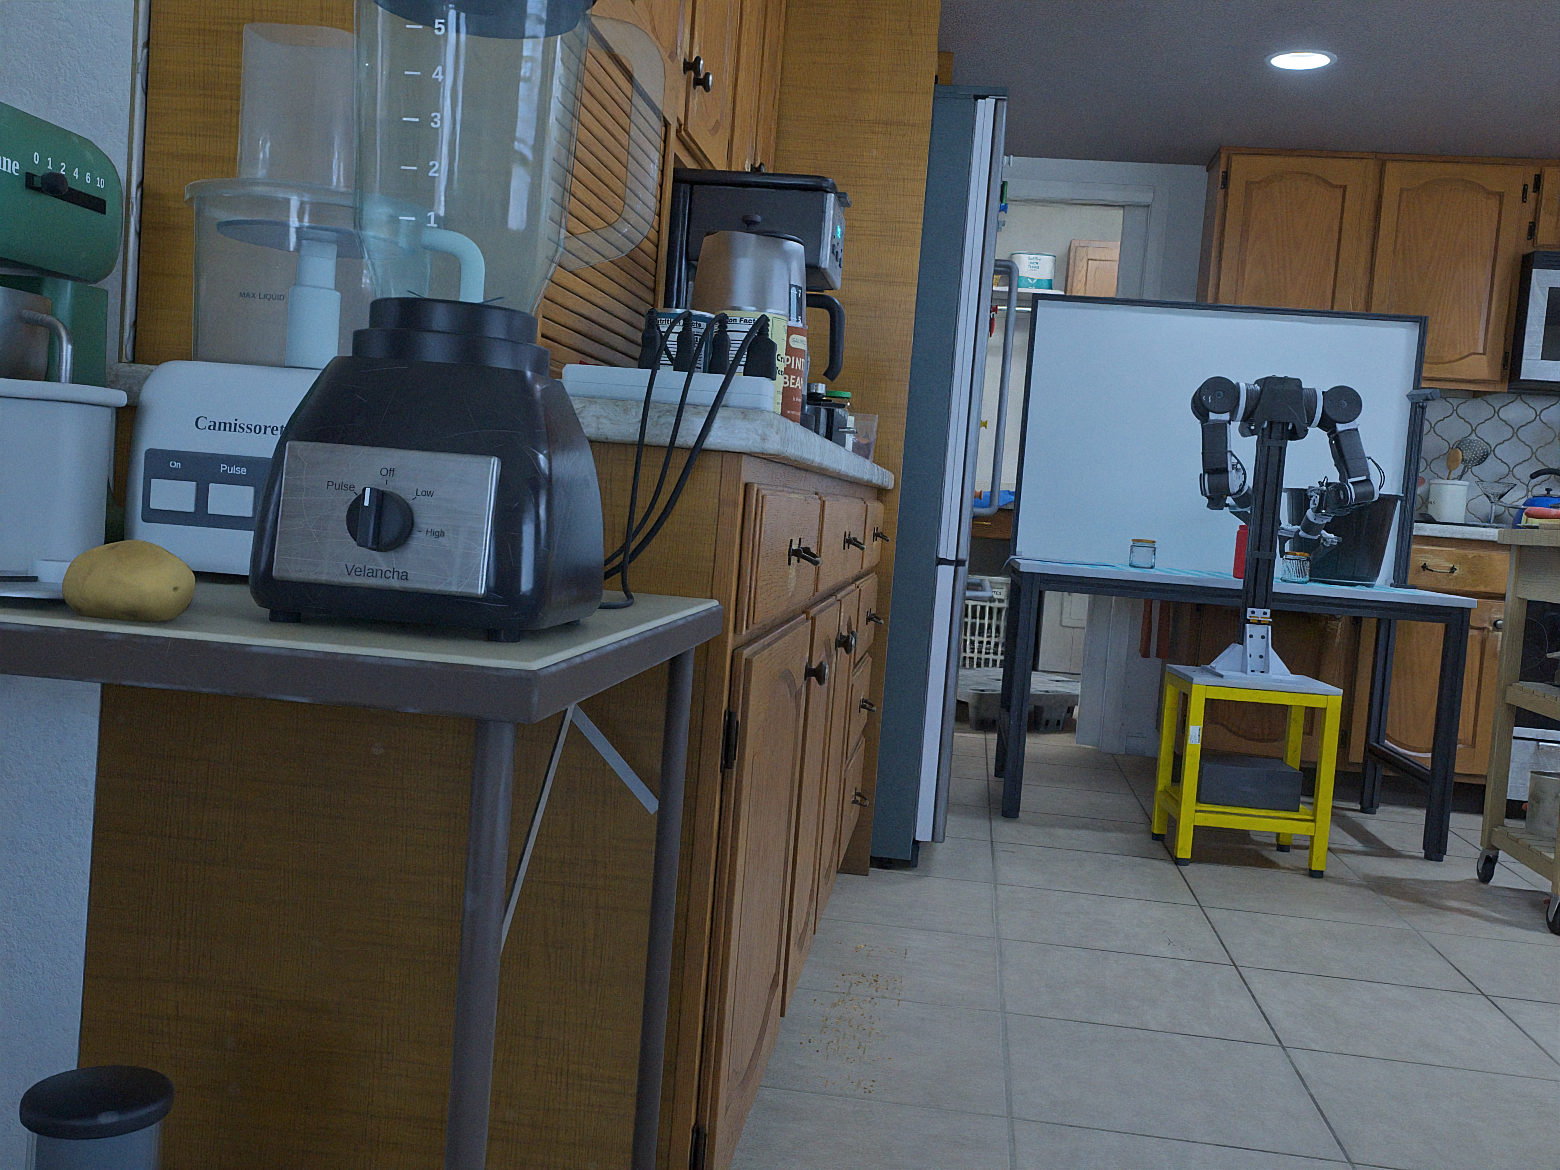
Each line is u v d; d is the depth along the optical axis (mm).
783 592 1661
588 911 1462
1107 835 4174
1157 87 4614
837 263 2150
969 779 4877
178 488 1130
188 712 1502
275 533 886
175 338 1498
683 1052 1456
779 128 3447
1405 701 4943
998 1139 2089
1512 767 4882
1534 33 3917
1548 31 3896
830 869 2734
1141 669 5655
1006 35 4225
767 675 1585
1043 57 4400
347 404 894
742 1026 1647
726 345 1452
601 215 1707
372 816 1484
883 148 3421
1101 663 5724
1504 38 3969
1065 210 7898
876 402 3448
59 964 1528
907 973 2794
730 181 2039
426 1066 1489
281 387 1135
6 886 1531
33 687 1519
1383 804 5039
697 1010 1453
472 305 917
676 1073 1458
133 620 849
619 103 1746
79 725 1515
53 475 1064
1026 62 4459
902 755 3548
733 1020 1567
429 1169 1493
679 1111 1459
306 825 1492
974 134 3475
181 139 1488
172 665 821
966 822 4196
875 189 3427
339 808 1487
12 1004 1536
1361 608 4190
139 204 1496
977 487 7995
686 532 1434
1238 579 4231
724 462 1426
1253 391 3928
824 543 2083
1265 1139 2168
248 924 1504
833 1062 2323
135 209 1490
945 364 3496
